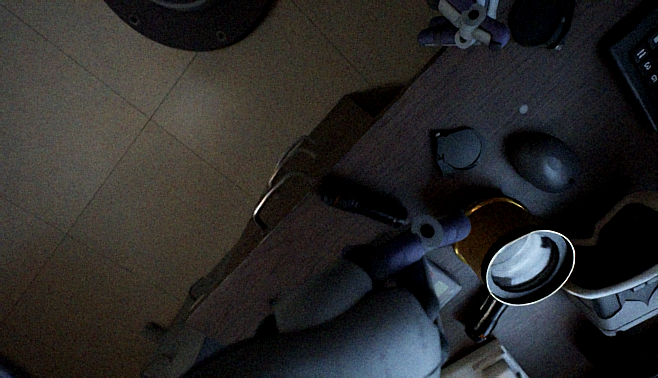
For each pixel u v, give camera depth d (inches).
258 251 16.99
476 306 19.70
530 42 13.65
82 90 39.49
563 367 22.64
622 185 16.98
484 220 14.66
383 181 15.89
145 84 39.73
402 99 14.35
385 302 5.08
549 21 13.36
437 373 5.35
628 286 14.64
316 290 5.08
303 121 42.95
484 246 13.78
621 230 17.50
